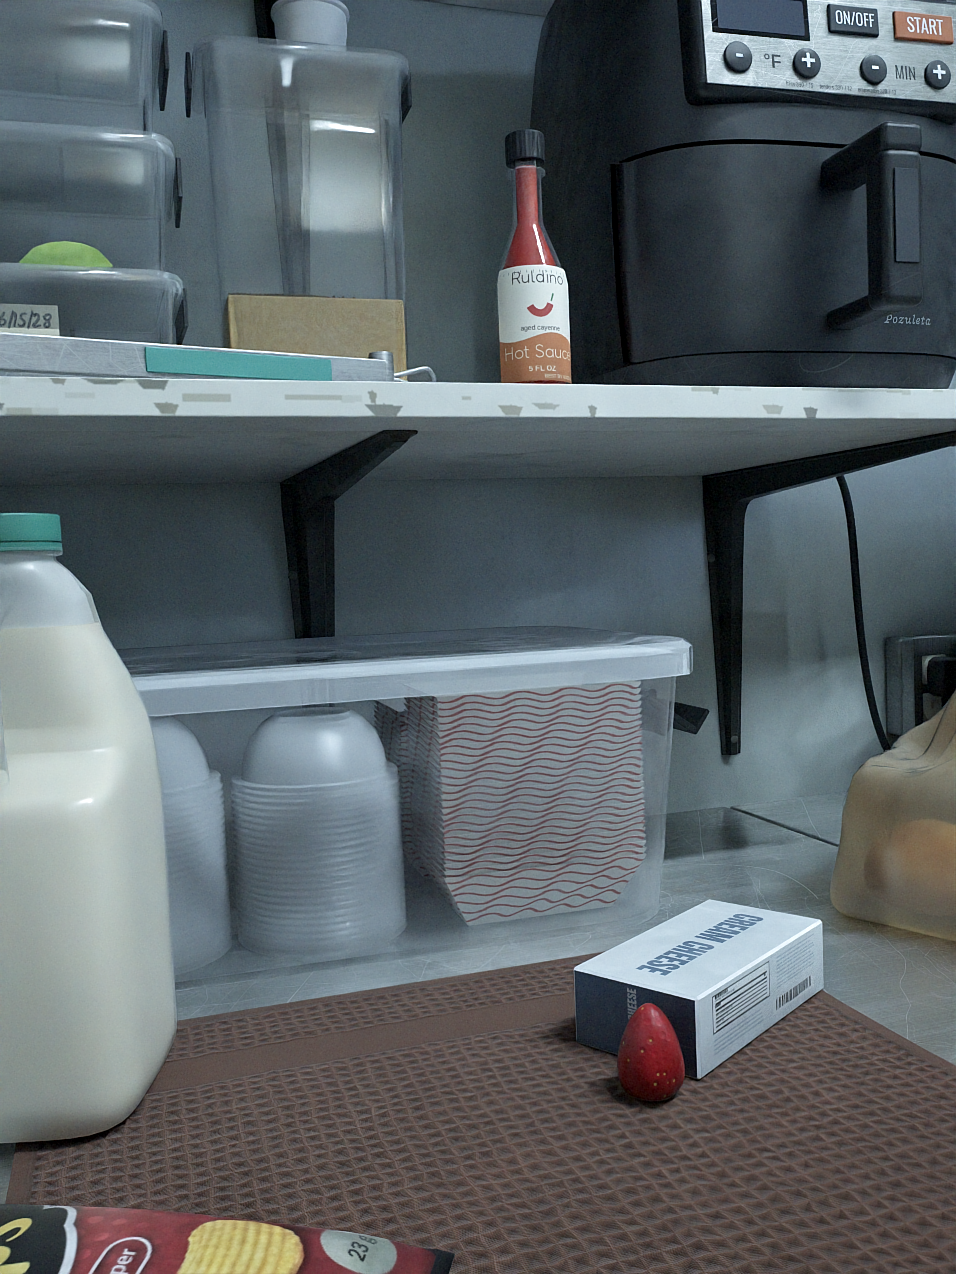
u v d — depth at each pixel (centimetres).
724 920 56.1
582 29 76.3
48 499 88.7
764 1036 50.7
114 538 90.4
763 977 50.7
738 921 55.8
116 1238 29.3
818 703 112.6
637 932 66.7
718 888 75.0
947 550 116.7
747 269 69.6
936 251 73.3
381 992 58.2
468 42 97.7
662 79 69.6
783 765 111.7
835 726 113.4
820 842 86.0
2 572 44.4
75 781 43.5
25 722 44.9
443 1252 31.6
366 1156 41.7
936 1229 35.8
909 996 55.3
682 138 69.2
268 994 59.3
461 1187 39.4
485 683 75.5
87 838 42.5
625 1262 34.7
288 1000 58.3
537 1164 40.7
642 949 52.4
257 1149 42.6
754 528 109.3
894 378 73.7
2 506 87.6
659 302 70.8
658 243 70.4
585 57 75.5
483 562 100.5
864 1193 38.0
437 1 96.2
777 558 110.2
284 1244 29.3
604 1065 48.5
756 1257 34.7
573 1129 43.1
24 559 44.9
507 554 101.2
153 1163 41.9
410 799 74.4
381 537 97.4
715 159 69.0
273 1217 38.0
